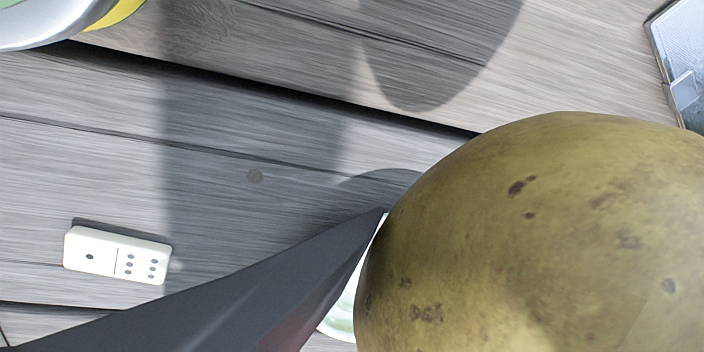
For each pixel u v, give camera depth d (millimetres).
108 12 105
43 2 87
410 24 147
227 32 139
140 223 176
